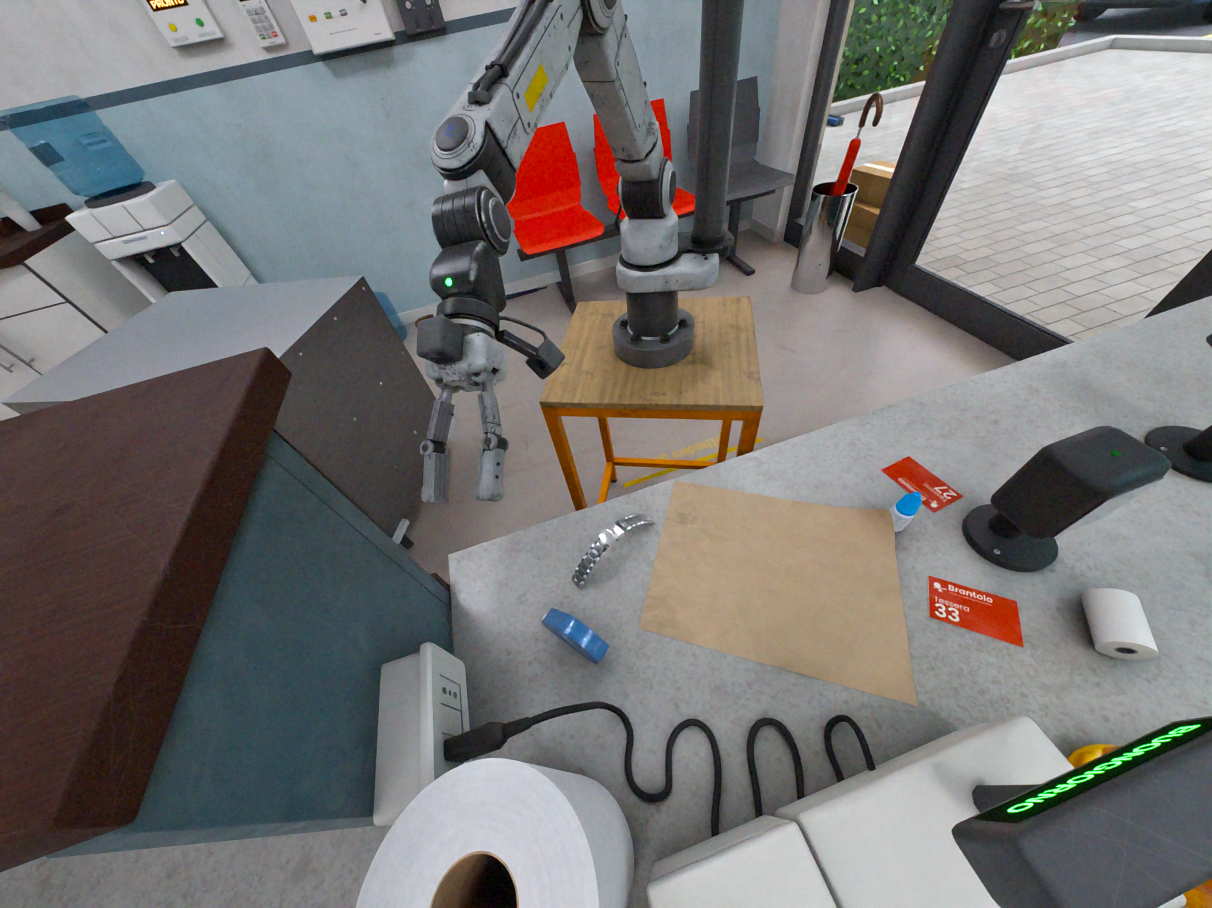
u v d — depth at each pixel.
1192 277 1.186
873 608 0.469
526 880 0.198
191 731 0.187
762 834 0.287
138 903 0.386
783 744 0.400
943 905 0.261
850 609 0.471
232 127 1.786
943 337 1.850
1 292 1.583
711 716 0.423
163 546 0.198
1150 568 0.457
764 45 2.146
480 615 0.526
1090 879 0.164
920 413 0.645
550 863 0.200
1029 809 0.193
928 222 1.857
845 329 1.982
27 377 1.806
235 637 0.224
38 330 1.701
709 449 1.607
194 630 0.193
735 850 0.282
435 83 1.880
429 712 0.316
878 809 0.293
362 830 0.400
